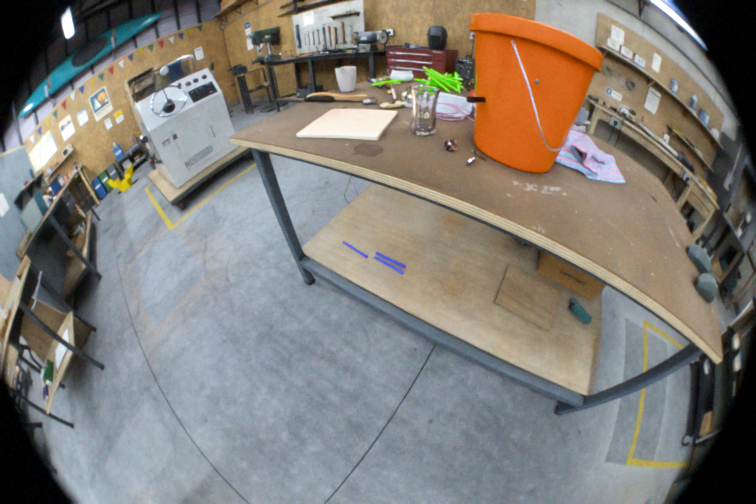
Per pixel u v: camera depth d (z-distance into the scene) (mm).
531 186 355
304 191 1730
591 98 1282
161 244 1463
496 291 883
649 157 1225
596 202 332
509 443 649
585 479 410
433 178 365
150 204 1913
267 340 1000
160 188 1760
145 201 1985
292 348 978
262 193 1760
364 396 842
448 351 945
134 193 2215
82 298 1083
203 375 863
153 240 1505
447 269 965
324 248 1066
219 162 1896
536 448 604
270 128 580
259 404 805
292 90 3607
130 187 2406
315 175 1872
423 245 1055
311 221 1505
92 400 566
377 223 1156
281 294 1161
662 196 389
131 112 2437
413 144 449
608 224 292
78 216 1587
